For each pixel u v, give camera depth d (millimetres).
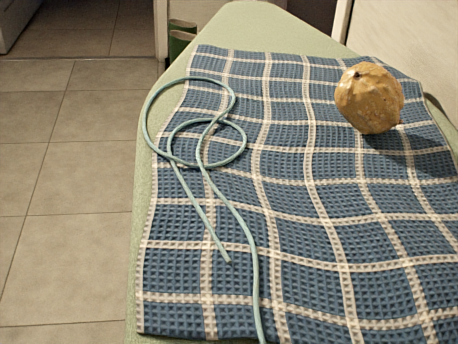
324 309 337
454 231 406
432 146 507
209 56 654
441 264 375
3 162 1890
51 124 2122
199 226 395
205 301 336
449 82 597
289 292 347
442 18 606
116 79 2483
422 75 661
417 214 421
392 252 383
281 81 607
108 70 2560
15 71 2504
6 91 2334
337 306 339
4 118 2142
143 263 360
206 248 377
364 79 479
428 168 476
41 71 2516
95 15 3187
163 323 319
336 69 643
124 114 2217
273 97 574
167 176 444
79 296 1408
